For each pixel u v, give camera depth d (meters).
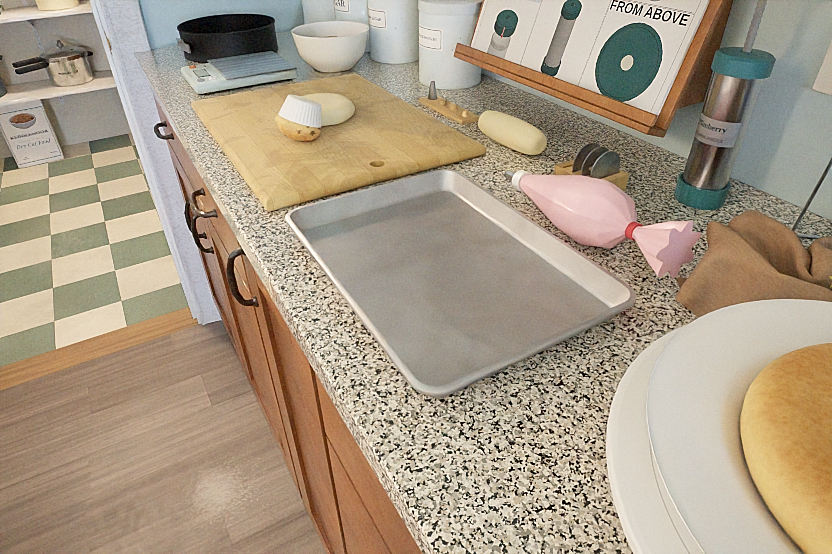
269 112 0.921
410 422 0.410
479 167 0.776
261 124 0.875
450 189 0.714
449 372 0.450
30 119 2.878
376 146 0.796
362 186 0.723
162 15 1.358
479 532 0.339
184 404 1.593
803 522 0.233
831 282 0.452
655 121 0.697
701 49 0.647
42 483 1.377
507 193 0.711
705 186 0.659
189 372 1.698
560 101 0.995
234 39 1.230
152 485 1.375
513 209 0.625
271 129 0.856
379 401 0.427
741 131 0.617
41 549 1.236
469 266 0.574
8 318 1.916
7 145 3.064
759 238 0.533
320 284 0.552
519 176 0.682
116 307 1.964
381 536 0.551
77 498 1.343
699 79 0.719
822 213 0.661
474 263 0.579
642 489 0.275
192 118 0.954
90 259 2.220
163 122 1.294
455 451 0.389
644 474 0.282
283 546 1.246
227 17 1.398
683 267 0.572
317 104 0.784
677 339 0.334
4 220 2.494
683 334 0.337
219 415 1.559
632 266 0.574
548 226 0.642
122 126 3.329
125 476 1.396
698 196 0.666
